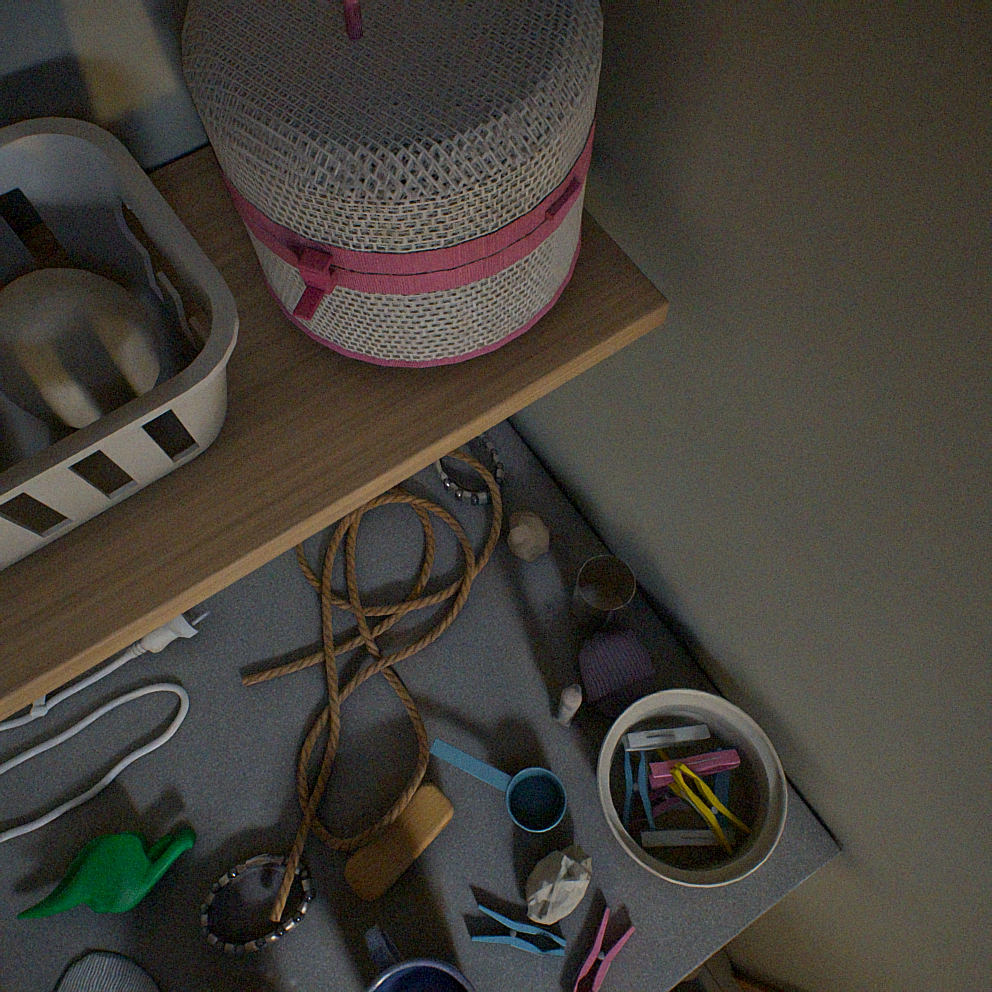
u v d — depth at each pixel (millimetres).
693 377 501
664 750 732
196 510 394
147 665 774
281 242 352
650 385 554
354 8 313
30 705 764
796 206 357
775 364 426
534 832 712
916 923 666
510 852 707
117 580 382
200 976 681
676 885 696
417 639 776
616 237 493
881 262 335
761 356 433
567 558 802
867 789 607
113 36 411
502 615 783
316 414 412
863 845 670
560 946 681
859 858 692
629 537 745
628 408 602
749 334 431
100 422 322
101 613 377
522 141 313
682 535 641
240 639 781
